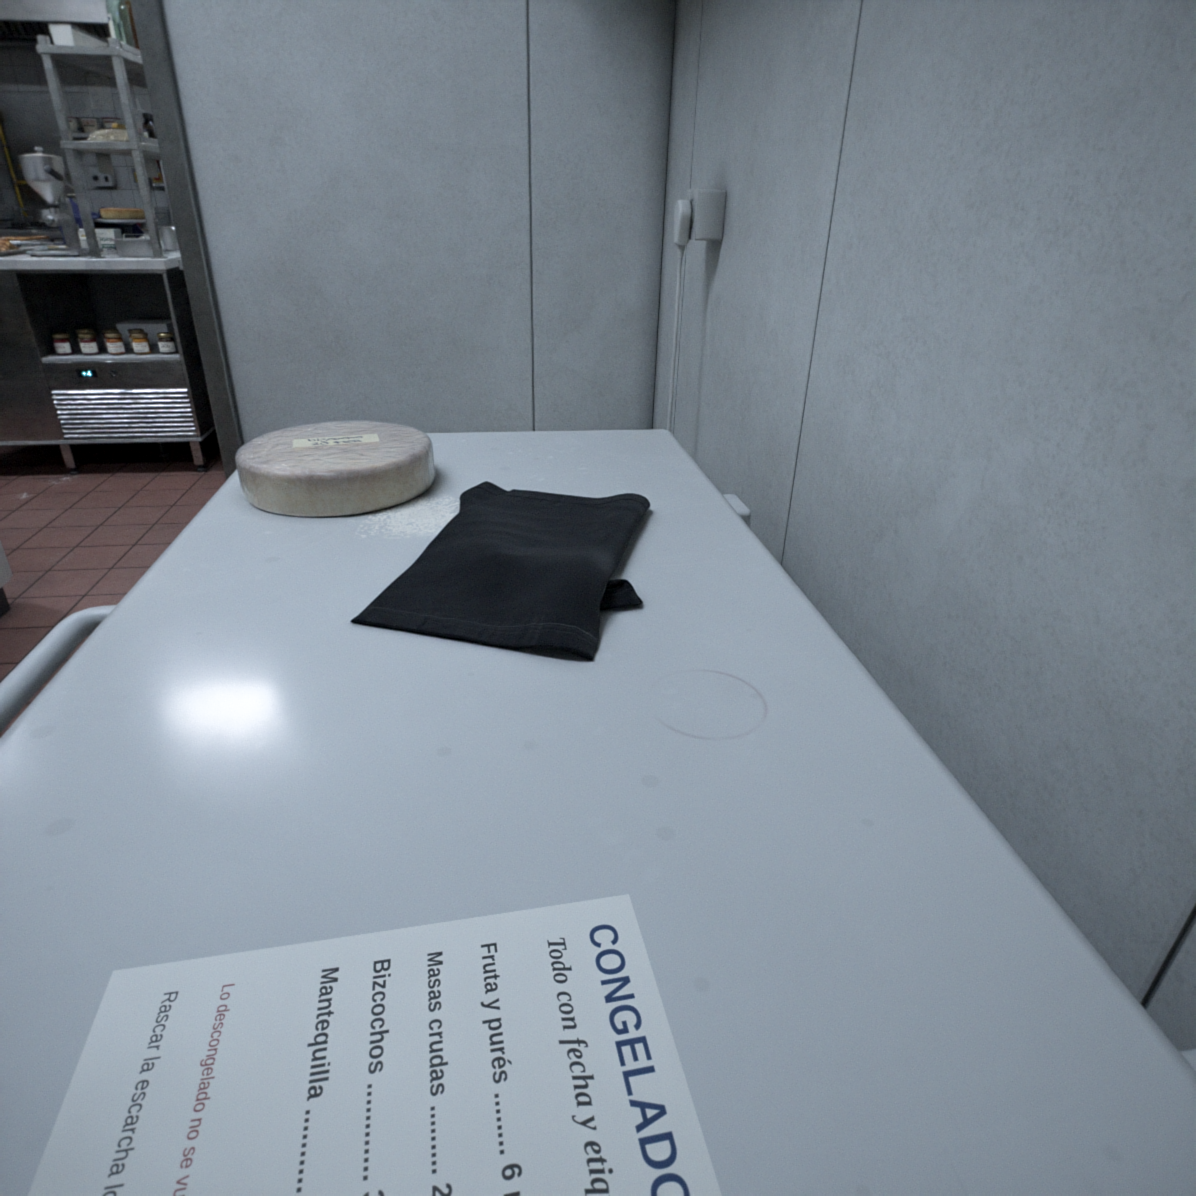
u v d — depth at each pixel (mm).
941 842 371
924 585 620
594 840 368
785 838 371
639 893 340
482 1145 247
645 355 1545
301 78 1260
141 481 3355
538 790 398
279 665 499
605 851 362
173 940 313
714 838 371
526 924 324
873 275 678
